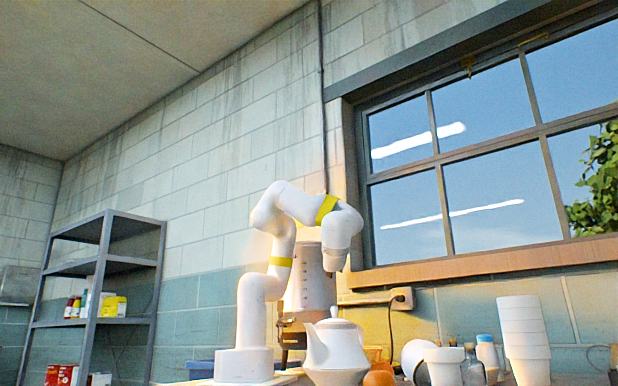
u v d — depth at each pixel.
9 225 3.763
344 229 0.971
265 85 2.357
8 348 3.549
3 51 2.639
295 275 1.305
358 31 1.982
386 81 1.834
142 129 3.275
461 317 1.322
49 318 3.462
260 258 2.000
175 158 2.807
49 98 3.162
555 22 1.498
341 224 0.965
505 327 0.784
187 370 2.127
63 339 3.181
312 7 2.269
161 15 2.374
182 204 2.590
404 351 0.848
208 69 2.841
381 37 1.876
